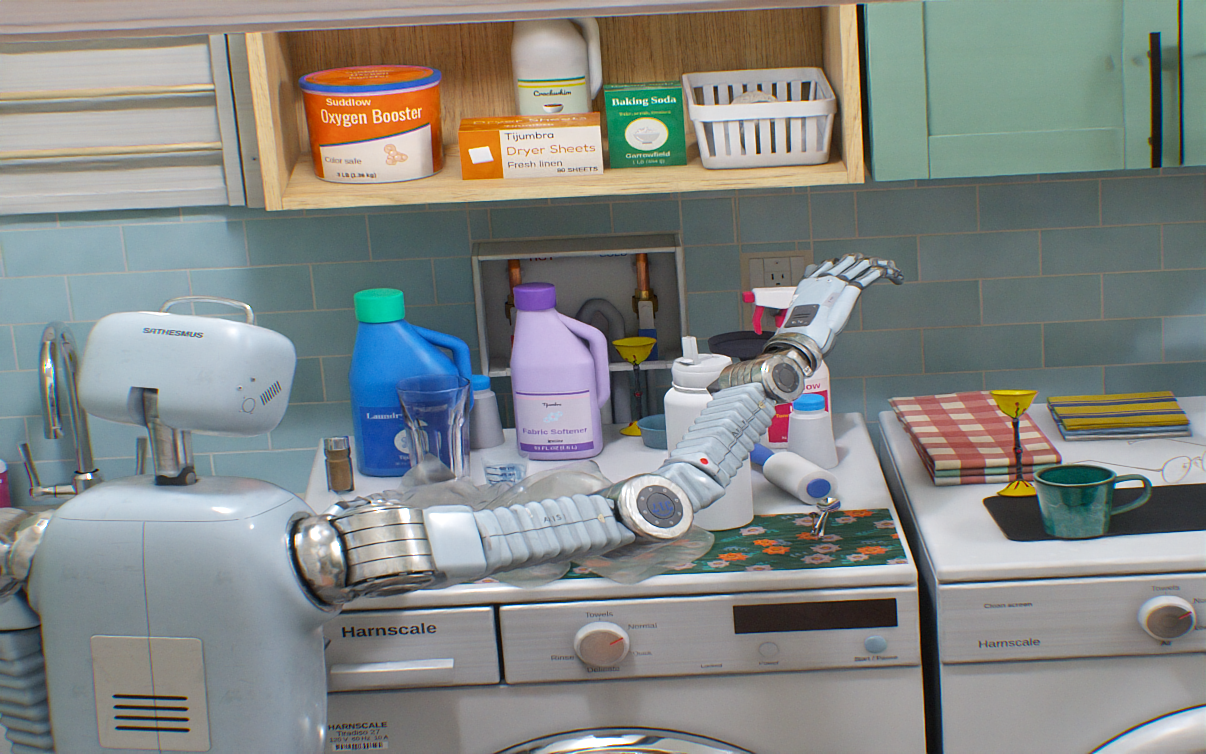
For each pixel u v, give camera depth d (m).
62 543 3.148
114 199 4.258
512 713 3.709
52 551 3.154
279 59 4.059
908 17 3.875
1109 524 3.737
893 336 4.361
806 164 3.986
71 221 4.289
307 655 3.213
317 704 3.245
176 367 3.134
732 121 3.957
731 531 3.814
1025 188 4.291
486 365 4.275
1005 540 3.735
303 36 4.193
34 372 4.363
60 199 4.257
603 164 4.041
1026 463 3.949
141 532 3.126
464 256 4.314
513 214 4.294
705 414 3.547
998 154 3.936
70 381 4.286
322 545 3.156
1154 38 3.859
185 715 3.152
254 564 3.117
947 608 3.663
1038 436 4.034
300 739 3.203
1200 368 4.383
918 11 3.872
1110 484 3.702
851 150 3.932
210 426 3.129
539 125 3.995
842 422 4.265
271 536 3.136
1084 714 3.719
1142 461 4.023
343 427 4.396
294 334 4.349
